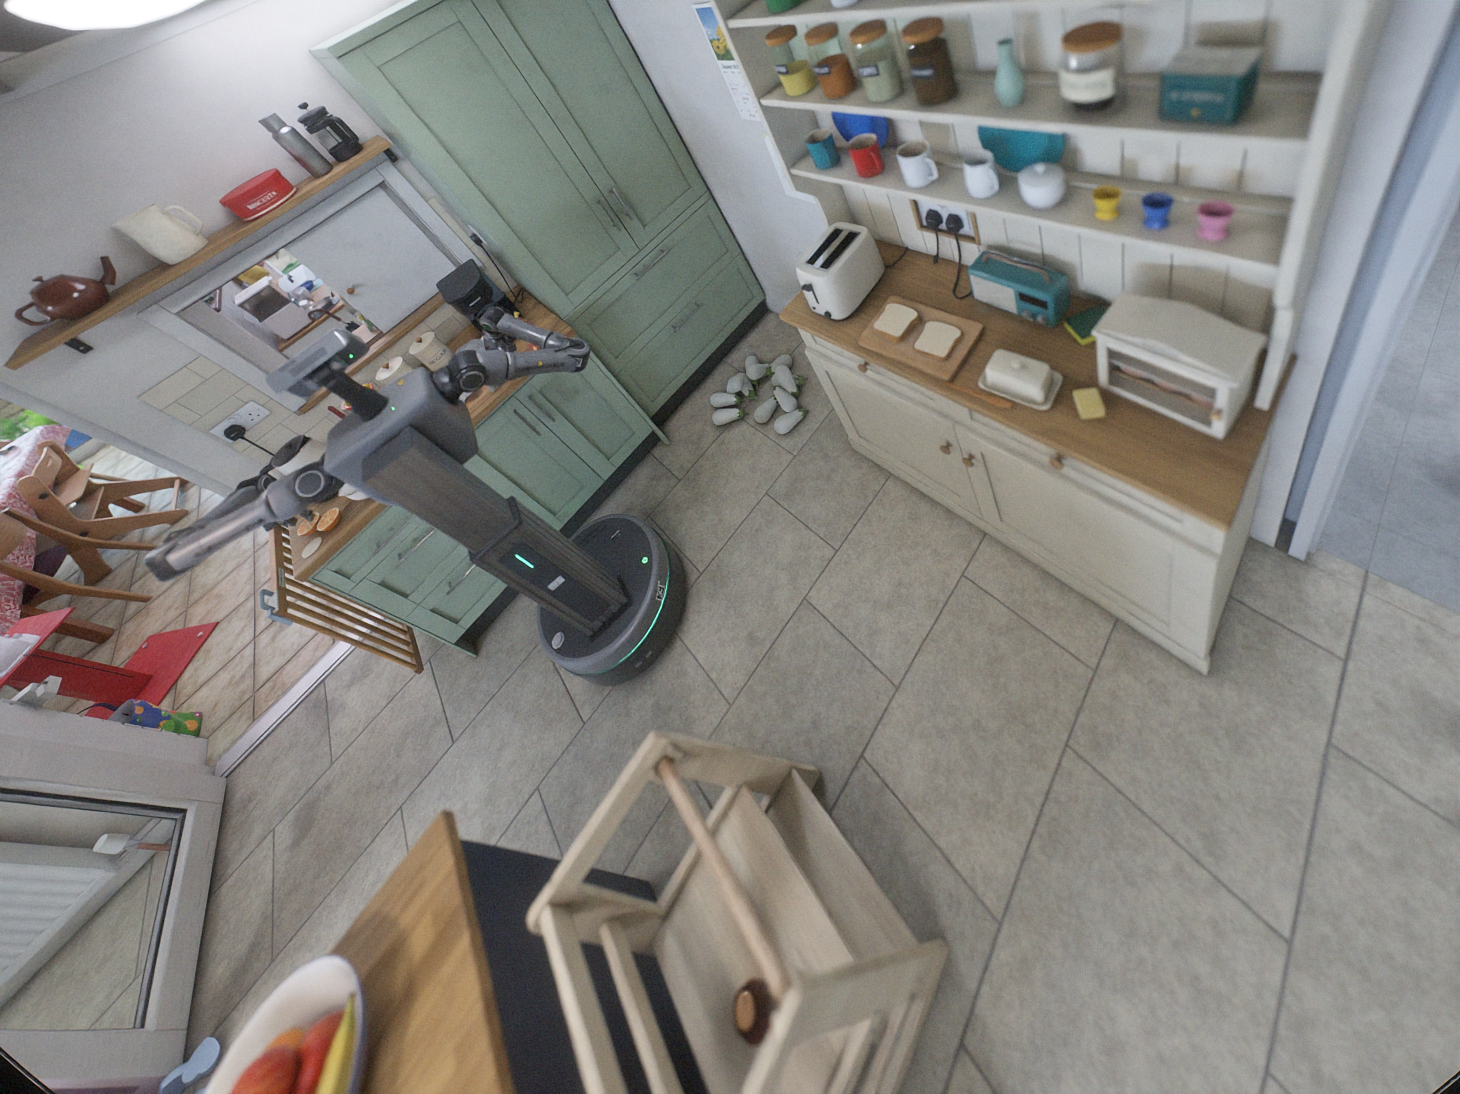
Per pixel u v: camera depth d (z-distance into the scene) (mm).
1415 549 1625
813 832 1487
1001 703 1679
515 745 2103
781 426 2594
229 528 1500
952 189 1404
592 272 2438
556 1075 1052
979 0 993
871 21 1297
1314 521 1541
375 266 2410
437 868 1151
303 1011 1054
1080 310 1506
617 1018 1251
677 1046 1344
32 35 1425
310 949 1940
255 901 2105
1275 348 1118
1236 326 1117
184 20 1867
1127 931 1358
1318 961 1266
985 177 1303
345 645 2696
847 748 1735
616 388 2559
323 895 2028
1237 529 1359
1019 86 1101
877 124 1607
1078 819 1484
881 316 1698
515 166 2128
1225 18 918
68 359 1891
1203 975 1295
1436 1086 1139
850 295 1764
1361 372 1181
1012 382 1368
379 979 1076
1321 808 1385
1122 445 1228
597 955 1325
